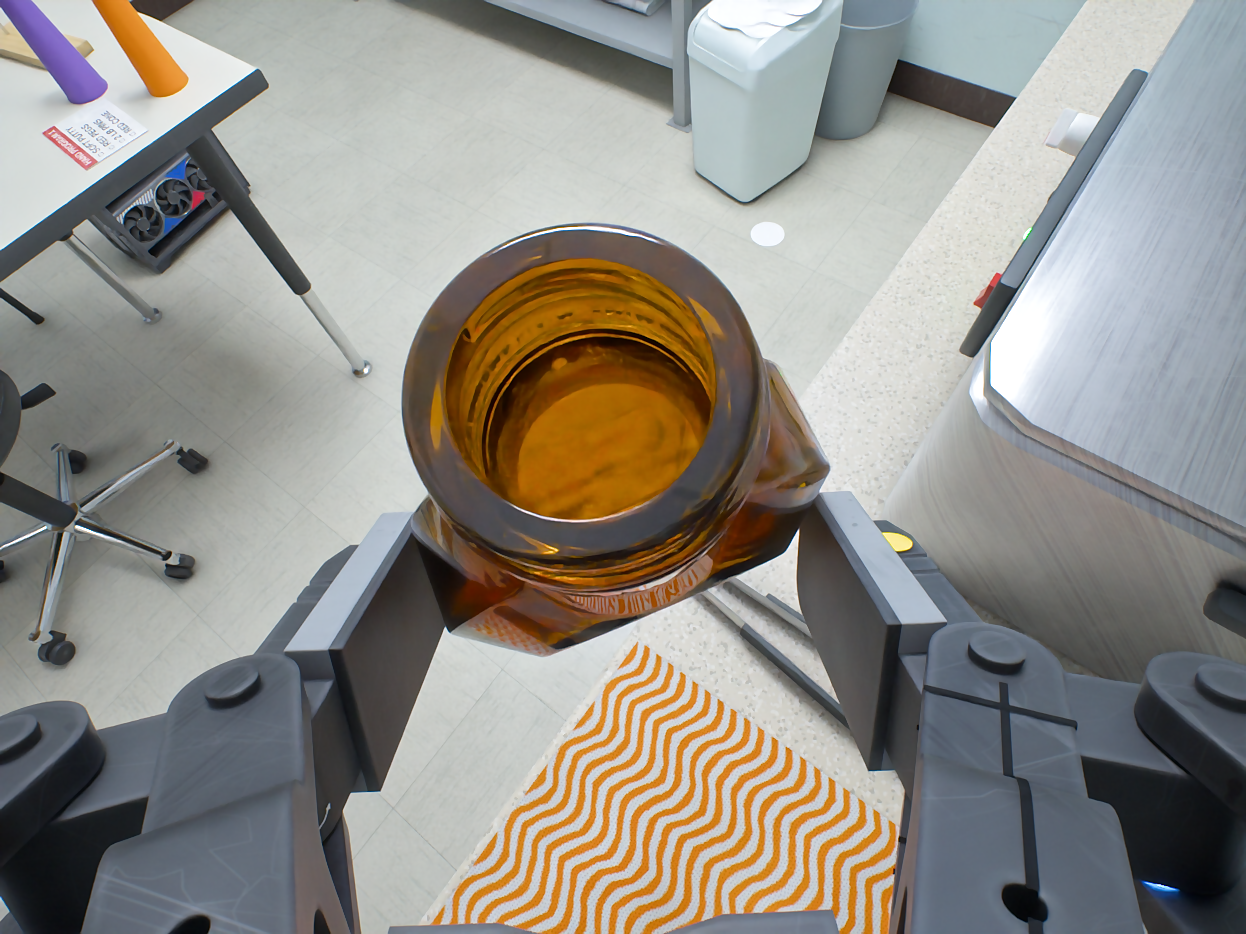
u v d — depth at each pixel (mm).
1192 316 283
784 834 359
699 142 1776
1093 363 277
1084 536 298
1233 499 245
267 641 82
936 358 491
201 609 1411
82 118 998
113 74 1049
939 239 543
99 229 1845
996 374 278
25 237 891
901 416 471
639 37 1887
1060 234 310
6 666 1387
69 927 63
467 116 2105
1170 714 59
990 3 1668
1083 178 422
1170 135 334
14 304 1774
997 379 277
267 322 1772
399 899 1137
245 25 2470
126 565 1474
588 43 2232
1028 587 356
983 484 314
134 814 61
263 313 1788
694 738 384
